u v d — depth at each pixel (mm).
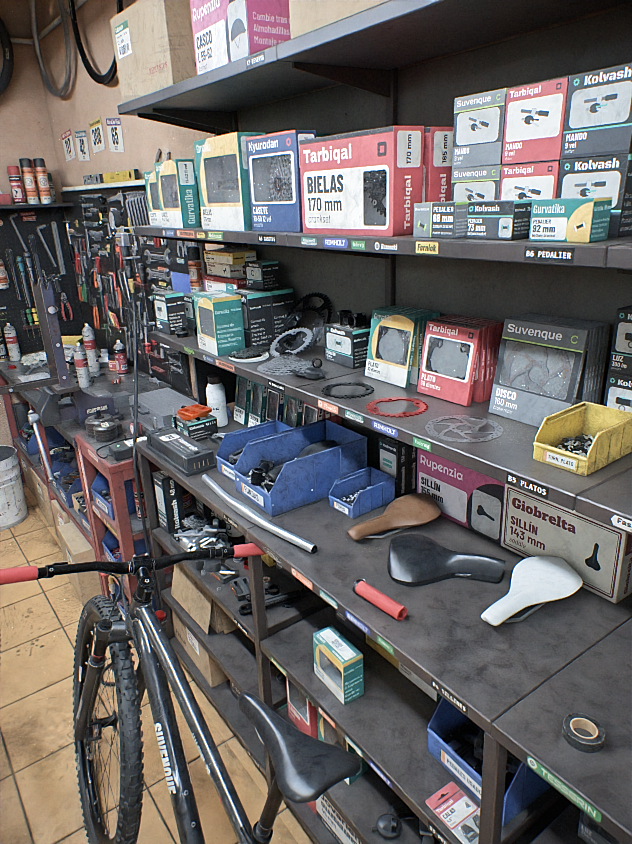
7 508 3691
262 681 1824
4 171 3818
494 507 1517
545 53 1233
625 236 992
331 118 1778
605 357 1248
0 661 2652
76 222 3867
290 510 1744
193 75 1832
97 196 3407
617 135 948
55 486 3410
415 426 1325
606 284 1238
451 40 1263
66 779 2102
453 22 1126
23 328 4086
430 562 1400
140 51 1913
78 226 3884
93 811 1908
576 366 1208
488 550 1512
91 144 3401
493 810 1091
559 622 1258
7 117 3758
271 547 1566
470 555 1400
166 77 1824
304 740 1033
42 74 3592
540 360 1279
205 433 2277
